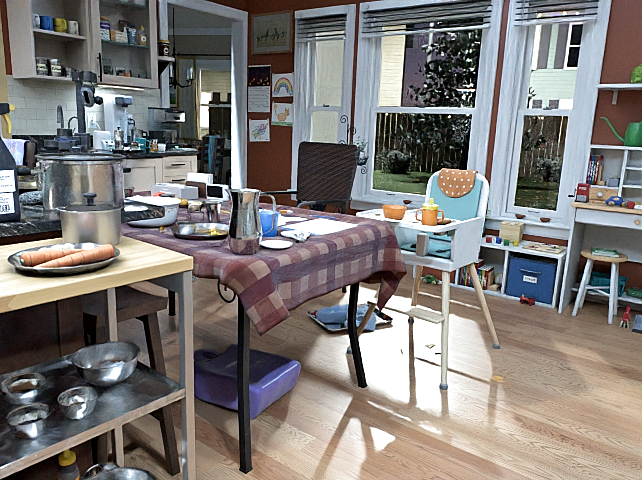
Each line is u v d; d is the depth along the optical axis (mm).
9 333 1256
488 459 1882
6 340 1254
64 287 916
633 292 3443
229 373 2168
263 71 5205
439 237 2793
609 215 3181
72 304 1358
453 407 2226
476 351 2799
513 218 3955
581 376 2555
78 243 1118
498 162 3968
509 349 2840
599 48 3460
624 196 3487
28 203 1452
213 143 6603
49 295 898
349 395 2292
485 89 3943
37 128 3771
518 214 3965
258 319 1582
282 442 1937
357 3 4483
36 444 971
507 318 3311
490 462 1866
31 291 874
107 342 1266
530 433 2055
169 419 1696
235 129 5477
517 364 2661
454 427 2076
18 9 3406
